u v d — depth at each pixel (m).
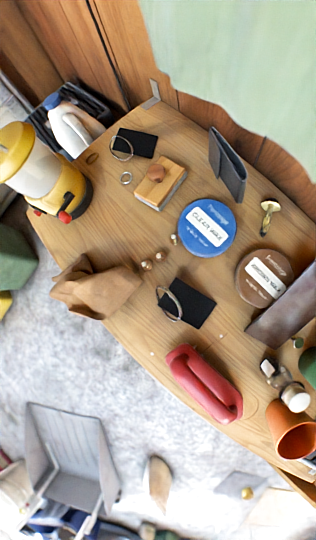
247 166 0.384
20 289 1.038
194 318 0.330
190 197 0.374
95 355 0.979
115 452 0.867
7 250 0.812
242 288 0.311
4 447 0.799
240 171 0.310
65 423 0.887
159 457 0.867
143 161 0.389
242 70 0.119
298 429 0.263
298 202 0.363
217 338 0.334
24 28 0.429
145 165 0.387
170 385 0.320
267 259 0.318
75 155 0.470
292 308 0.290
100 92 0.640
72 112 0.420
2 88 0.569
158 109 0.412
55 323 1.006
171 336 0.335
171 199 0.374
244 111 0.157
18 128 0.183
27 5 0.282
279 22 0.070
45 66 0.699
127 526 0.697
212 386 0.287
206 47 0.124
